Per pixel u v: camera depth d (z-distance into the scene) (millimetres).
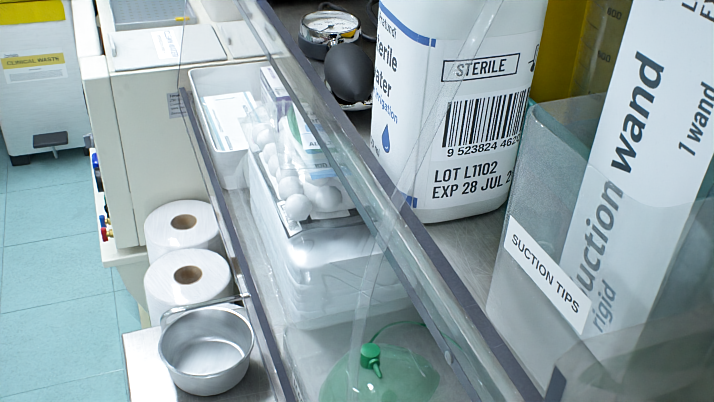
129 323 1899
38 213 2263
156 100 1233
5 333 1849
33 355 1794
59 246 2139
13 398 1686
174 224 1320
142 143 1270
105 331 1872
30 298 1956
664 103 317
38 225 2214
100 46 1339
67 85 2354
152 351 895
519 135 482
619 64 340
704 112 296
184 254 1231
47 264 2071
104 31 1320
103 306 1945
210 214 1327
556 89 560
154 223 1297
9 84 2286
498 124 462
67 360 1787
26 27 2205
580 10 524
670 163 320
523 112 471
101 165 1266
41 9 2187
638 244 349
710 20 286
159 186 1333
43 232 2188
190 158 1323
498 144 473
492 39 422
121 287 2008
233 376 832
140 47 1255
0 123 2357
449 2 403
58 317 1904
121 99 1209
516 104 460
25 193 2346
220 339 911
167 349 861
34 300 1951
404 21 429
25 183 2392
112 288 2004
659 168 327
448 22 408
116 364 1784
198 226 1296
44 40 2246
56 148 2467
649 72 323
